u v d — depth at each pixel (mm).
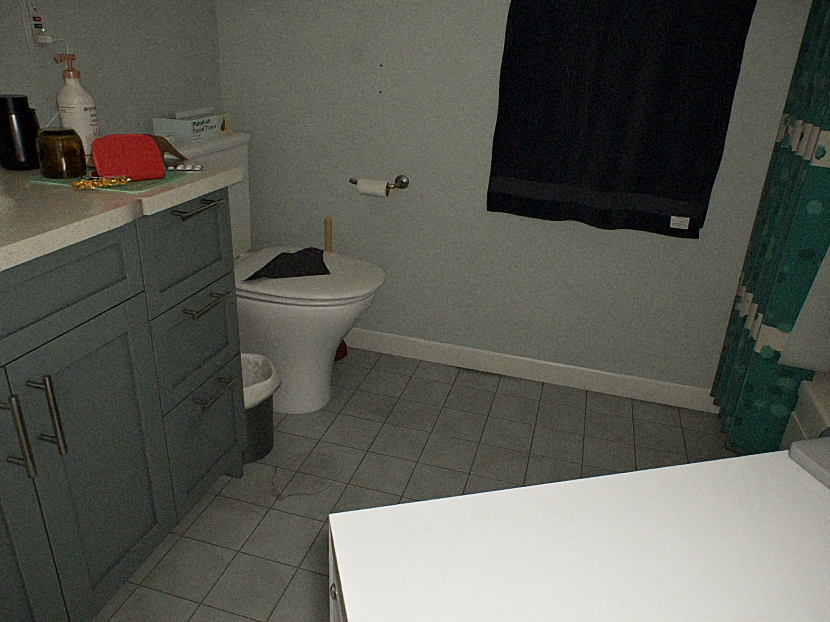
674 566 350
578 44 1677
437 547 354
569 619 315
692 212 1776
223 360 1452
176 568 1390
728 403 1692
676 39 1641
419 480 1704
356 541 355
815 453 439
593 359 2145
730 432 1643
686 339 2028
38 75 1440
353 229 2208
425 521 373
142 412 1193
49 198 1034
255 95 2116
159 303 1190
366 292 1739
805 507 402
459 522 373
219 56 2098
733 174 1803
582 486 409
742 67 1696
